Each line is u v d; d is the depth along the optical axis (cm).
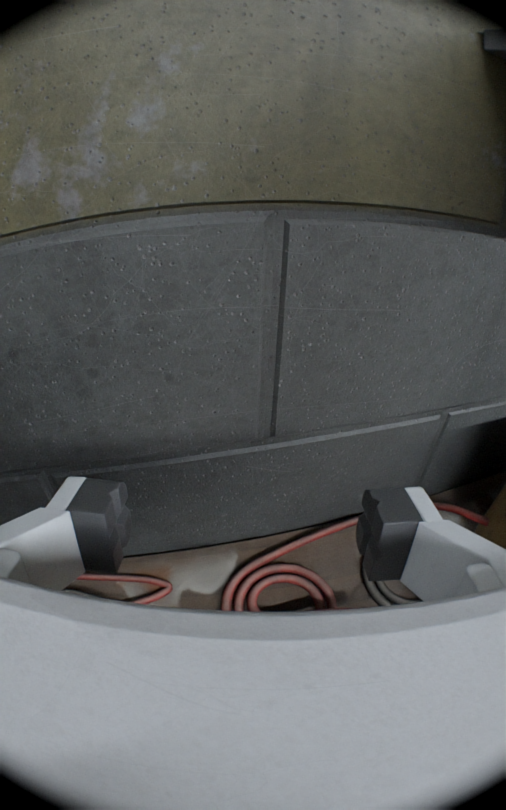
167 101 17.5
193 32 14.8
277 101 18.8
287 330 29.6
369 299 29.5
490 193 25.2
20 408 27.9
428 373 36.0
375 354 33.0
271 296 28.0
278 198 23.1
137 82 16.2
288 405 34.2
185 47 15.4
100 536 8.2
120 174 19.7
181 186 21.2
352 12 14.9
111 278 23.9
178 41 15.0
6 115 14.9
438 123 20.9
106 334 26.2
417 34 16.1
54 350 25.8
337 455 40.1
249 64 16.9
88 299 24.3
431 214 26.1
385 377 34.9
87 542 8.3
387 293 29.5
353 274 27.8
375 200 24.3
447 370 36.5
